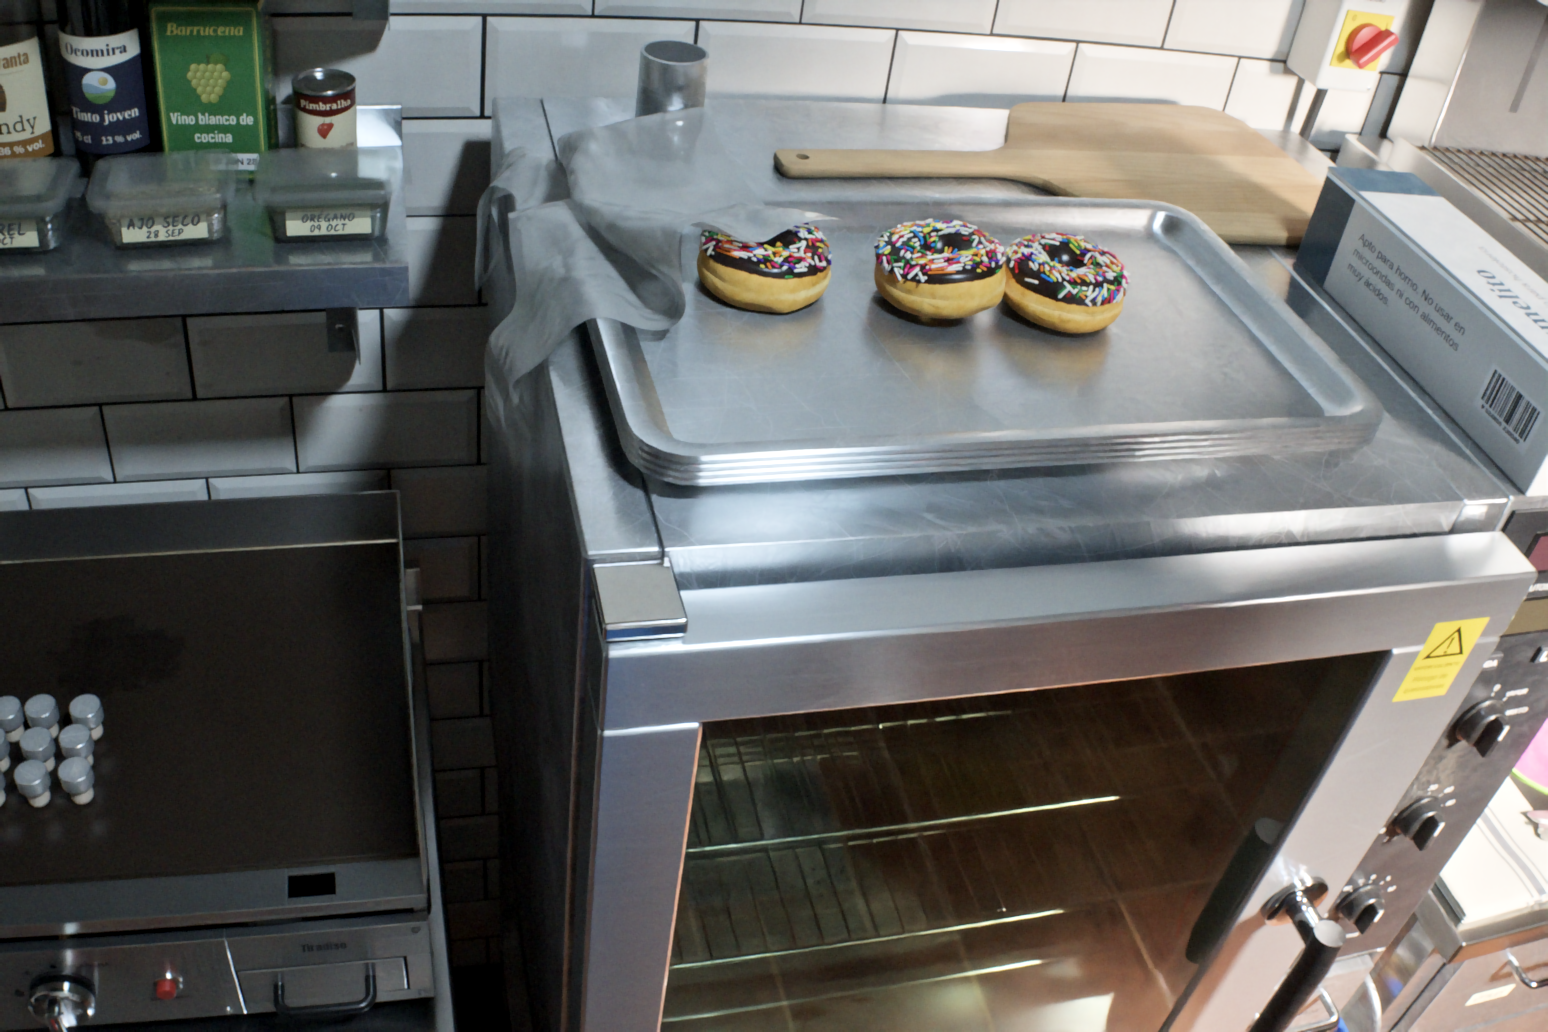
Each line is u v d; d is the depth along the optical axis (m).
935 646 0.757
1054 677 0.801
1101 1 1.335
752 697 0.749
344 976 1.134
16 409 1.340
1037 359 0.917
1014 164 1.184
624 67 1.270
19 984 1.049
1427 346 0.987
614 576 0.727
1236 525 0.839
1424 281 0.985
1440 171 1.339
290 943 1.090
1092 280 0.924
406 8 1.184
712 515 0.768
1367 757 0.955
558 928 0.990
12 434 1.352
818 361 0.878
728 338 0.886
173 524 1.344
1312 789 0.967
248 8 1.066
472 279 1.378
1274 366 0.956
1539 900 1.385
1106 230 1.088
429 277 1.363
